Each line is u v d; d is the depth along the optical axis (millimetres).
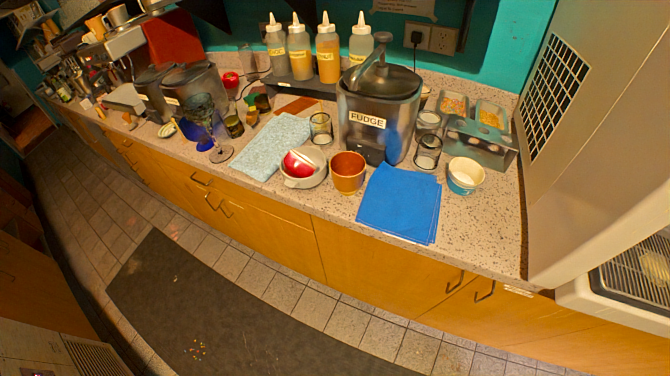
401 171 606
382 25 736
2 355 385
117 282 1365
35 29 1729
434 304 767
